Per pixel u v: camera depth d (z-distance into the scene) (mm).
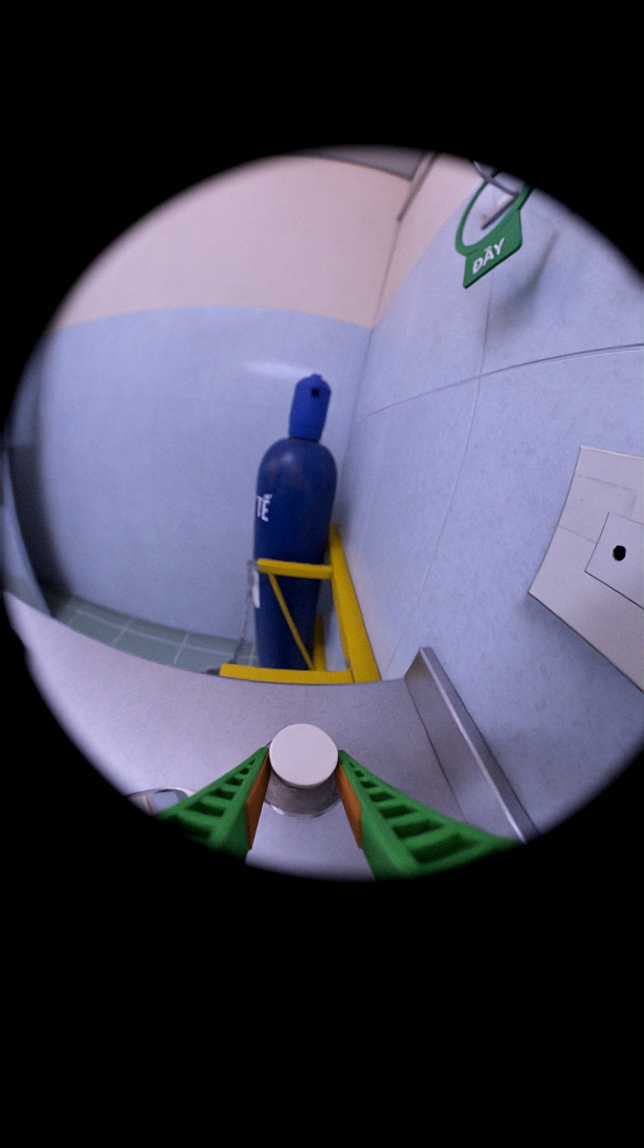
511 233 65
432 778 100
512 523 131
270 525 541
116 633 724
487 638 131
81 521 657
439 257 233
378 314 676
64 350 365
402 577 276
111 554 753
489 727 101
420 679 172
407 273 394
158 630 889
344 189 420
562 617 69
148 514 758
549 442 106
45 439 462
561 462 98
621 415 61
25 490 463
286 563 533
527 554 116
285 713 141
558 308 82
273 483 512
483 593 146
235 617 1007
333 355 737
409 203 418
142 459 684
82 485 616
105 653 111
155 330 525
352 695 172
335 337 714
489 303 147
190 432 710
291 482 510
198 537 845
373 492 450
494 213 96
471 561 165
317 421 542
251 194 350
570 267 61
